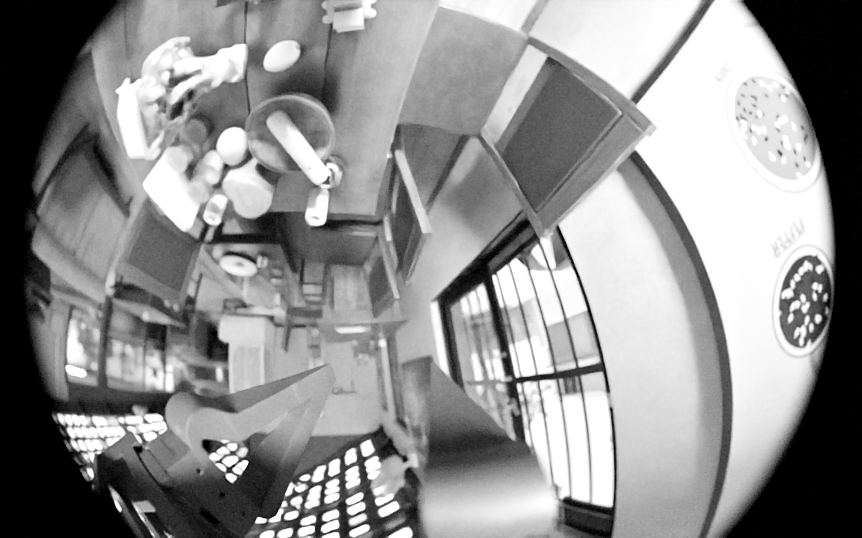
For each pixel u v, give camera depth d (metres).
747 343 0.108
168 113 0.123
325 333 1.892
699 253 0.237
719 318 0.182
